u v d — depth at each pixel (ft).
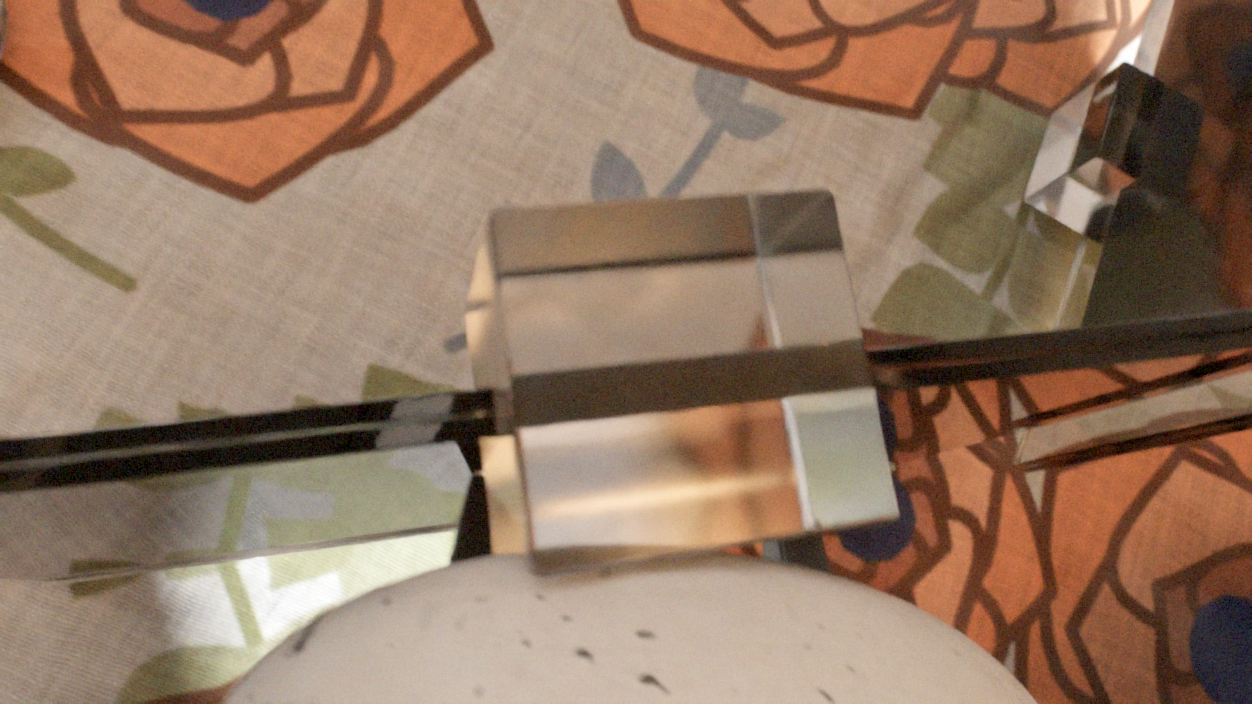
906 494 0.729
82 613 0.589
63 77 0.661
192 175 0.666
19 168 0.641
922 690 0.215
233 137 0.678
